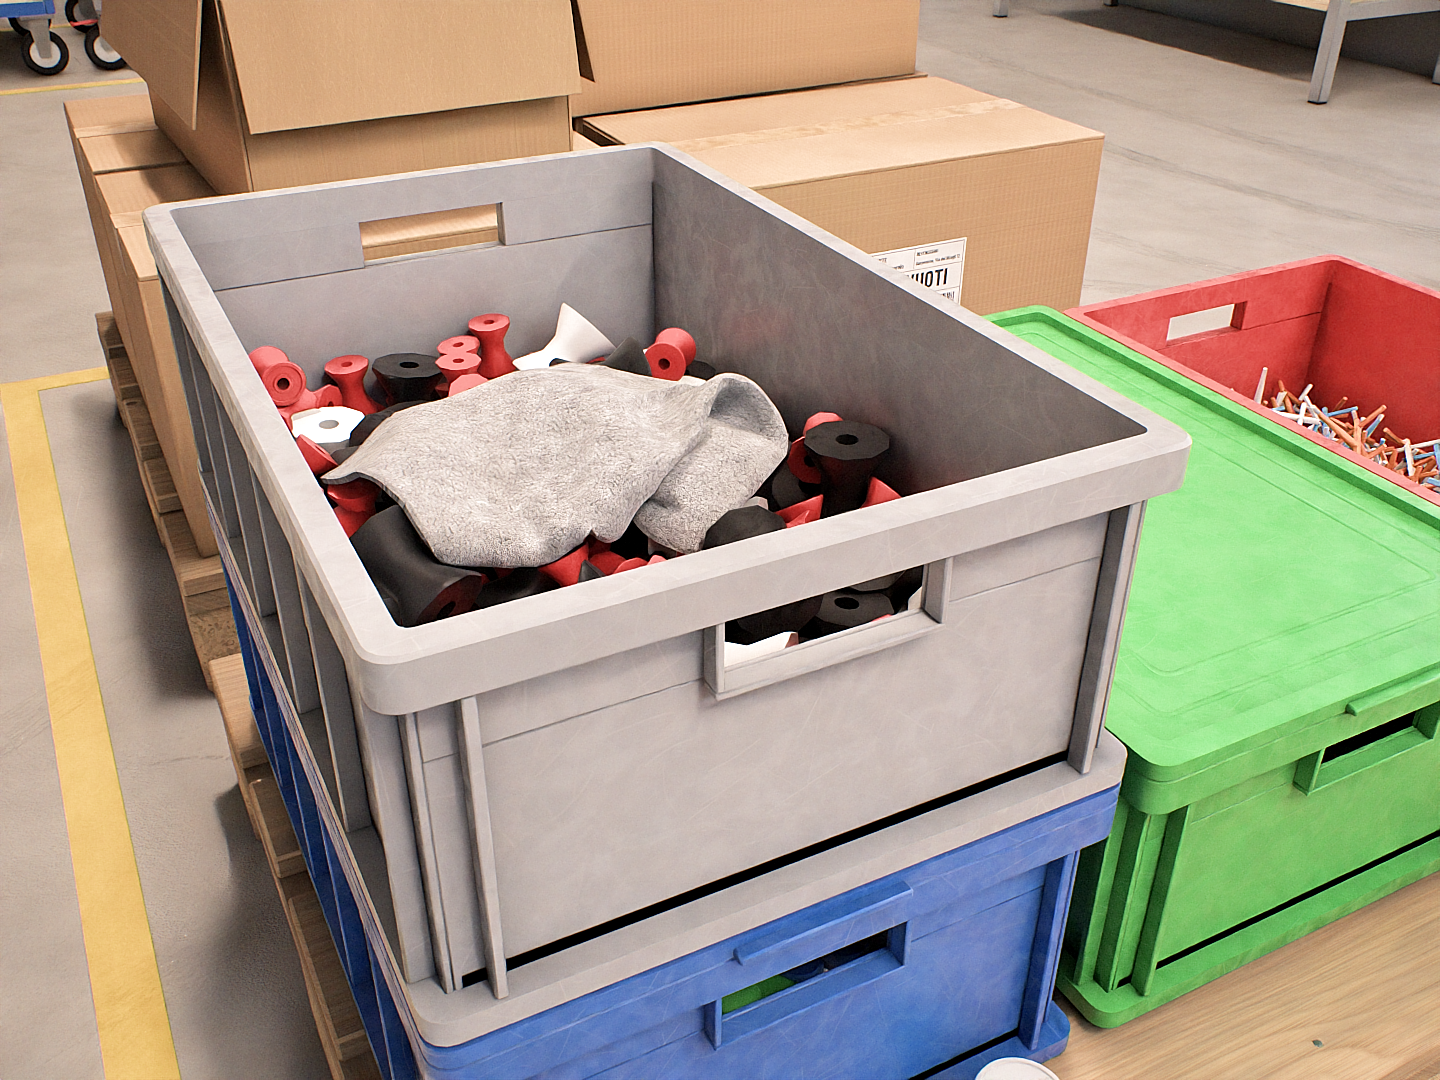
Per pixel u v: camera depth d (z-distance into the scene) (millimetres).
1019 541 634
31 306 2358
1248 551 975
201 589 1363
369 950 729
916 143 1632
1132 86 3845
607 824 594
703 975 653
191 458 1325
